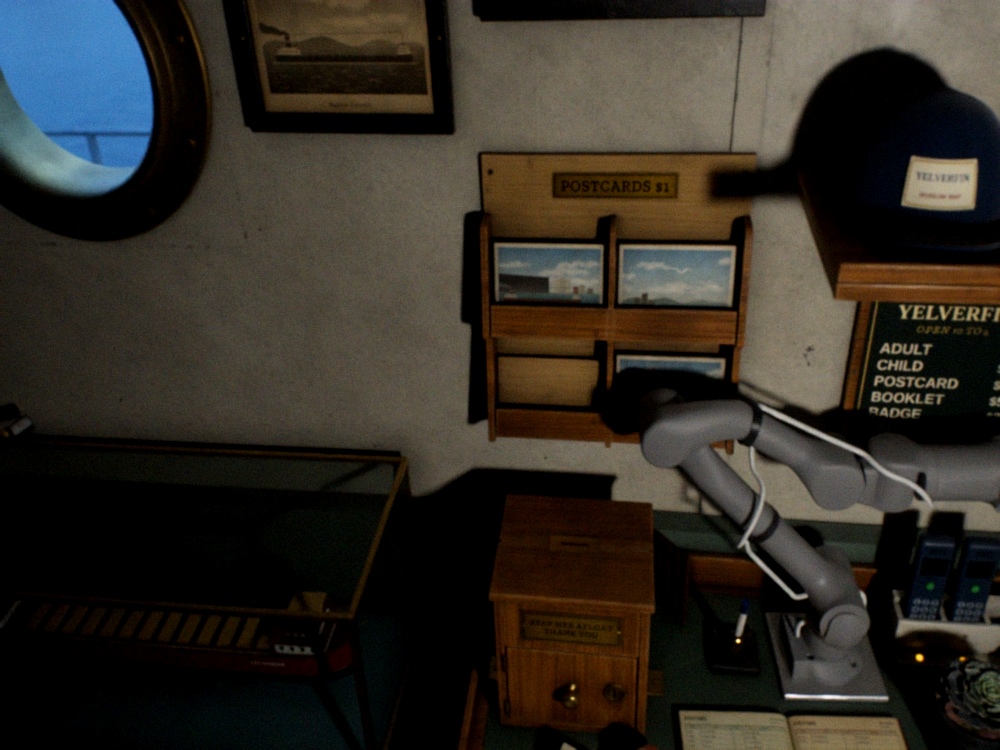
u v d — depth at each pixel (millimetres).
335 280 1265
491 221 1178
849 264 846
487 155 1136
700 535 1397
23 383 1427
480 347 1287
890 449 1117
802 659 1256
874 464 1109
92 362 1390
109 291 1323
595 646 1140
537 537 1191
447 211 1192
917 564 1227
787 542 1183
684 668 1296
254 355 1345
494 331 1187
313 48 1101
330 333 1309
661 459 1107
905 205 909
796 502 1344
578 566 1146
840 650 1252
